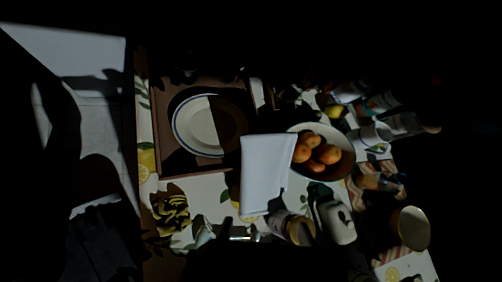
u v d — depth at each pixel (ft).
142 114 1.448
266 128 1.813
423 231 1.906
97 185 3.200
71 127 3.312
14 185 2.843
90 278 2.448
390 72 4.544
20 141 3.017
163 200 1.295
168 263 1.231
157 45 1.522
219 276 0.379
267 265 0.406
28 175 2.931
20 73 3.282
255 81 1.936
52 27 2.030
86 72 2.831
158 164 1.312
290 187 1.716
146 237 1.230
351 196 1.917
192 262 0.433
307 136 1.721
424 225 1.917
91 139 3.364
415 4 3.804
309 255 0.440
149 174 1.344
